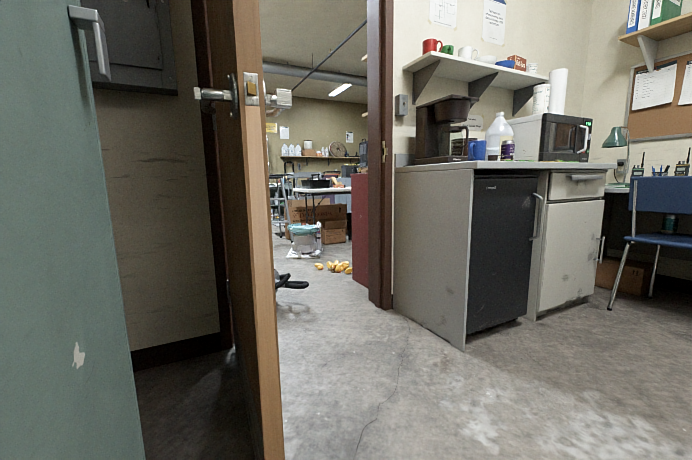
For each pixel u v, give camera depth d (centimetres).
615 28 234.4
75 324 24.4
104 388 29.6
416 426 102.2
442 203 148.9
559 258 173.9
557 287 177.2
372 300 206.2
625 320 174.7
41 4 24.0
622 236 234.7
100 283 31.5
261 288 61.2
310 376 129.5
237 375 131.0
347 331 167.7
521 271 161.5
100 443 27.2
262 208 59.1
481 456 90.7
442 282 153.7
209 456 92.3
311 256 327.4
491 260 149.3
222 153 112.6
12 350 16.2
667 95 210.3
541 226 166.4
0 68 17.7
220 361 141.6
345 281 251.4
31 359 17.9
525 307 167.6
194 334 144.1
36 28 22.7
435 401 113.6
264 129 57.2
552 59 233.0
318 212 449.9
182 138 130.9
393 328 170.1
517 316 165.5
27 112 20.2
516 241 156.0
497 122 175.4
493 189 142.9
